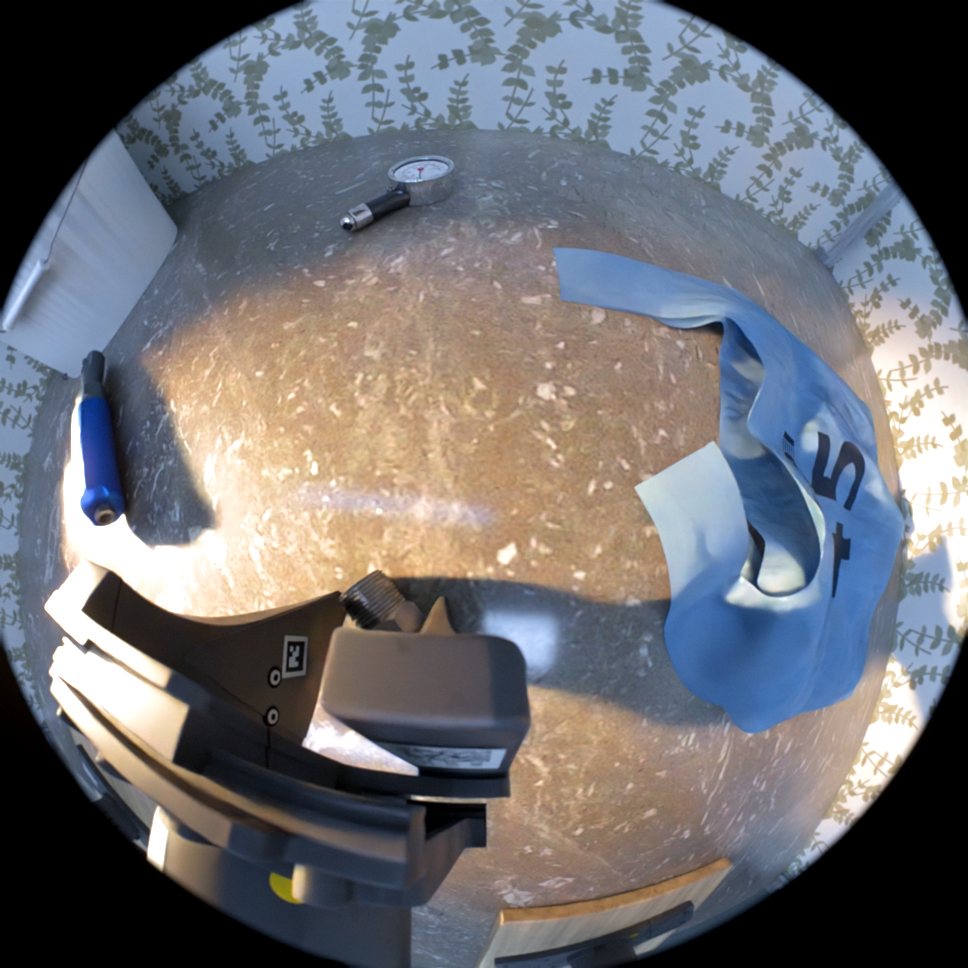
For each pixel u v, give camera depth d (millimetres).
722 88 97
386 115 220
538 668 143
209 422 164
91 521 118
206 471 158
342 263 190
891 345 163
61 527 140
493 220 200
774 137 121
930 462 118
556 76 158
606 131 222
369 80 162
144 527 148
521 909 91
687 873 92
